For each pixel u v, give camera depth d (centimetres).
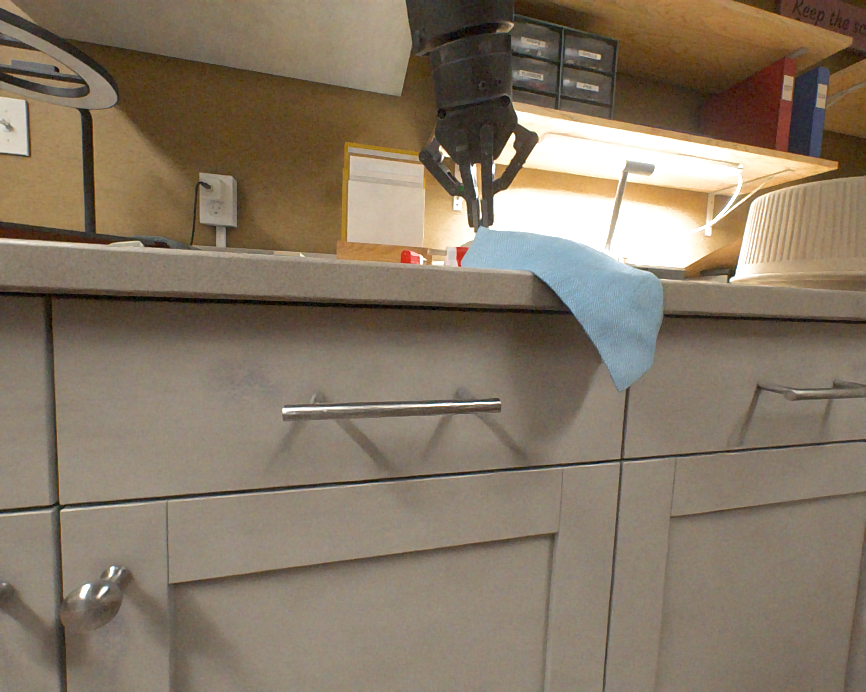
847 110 107.1
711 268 60.7
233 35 67.8
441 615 32.5
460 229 92.3
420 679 32.5
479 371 30.6
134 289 22.0
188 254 22.6
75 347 23.6
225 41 69.5
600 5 77.5
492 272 27.5
